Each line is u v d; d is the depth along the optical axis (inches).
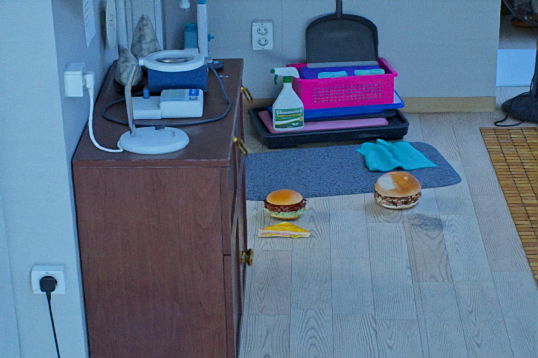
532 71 242.38
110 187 135.26
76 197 135.91
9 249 137.24
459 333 159.06
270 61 223.79
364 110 217.08
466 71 223.06
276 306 166.17
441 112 225.71
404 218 188.31
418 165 203.56
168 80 148.83
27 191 134.32
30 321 140.83
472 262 175.59
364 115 216.12
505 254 177.44
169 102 143.06
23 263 137.88
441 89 224.62
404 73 223.68
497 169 202.70
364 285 170.57
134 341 142.95
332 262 176.61
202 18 212.48
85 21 144.27
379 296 167.83
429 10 218.84
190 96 144.06
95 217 136.79
